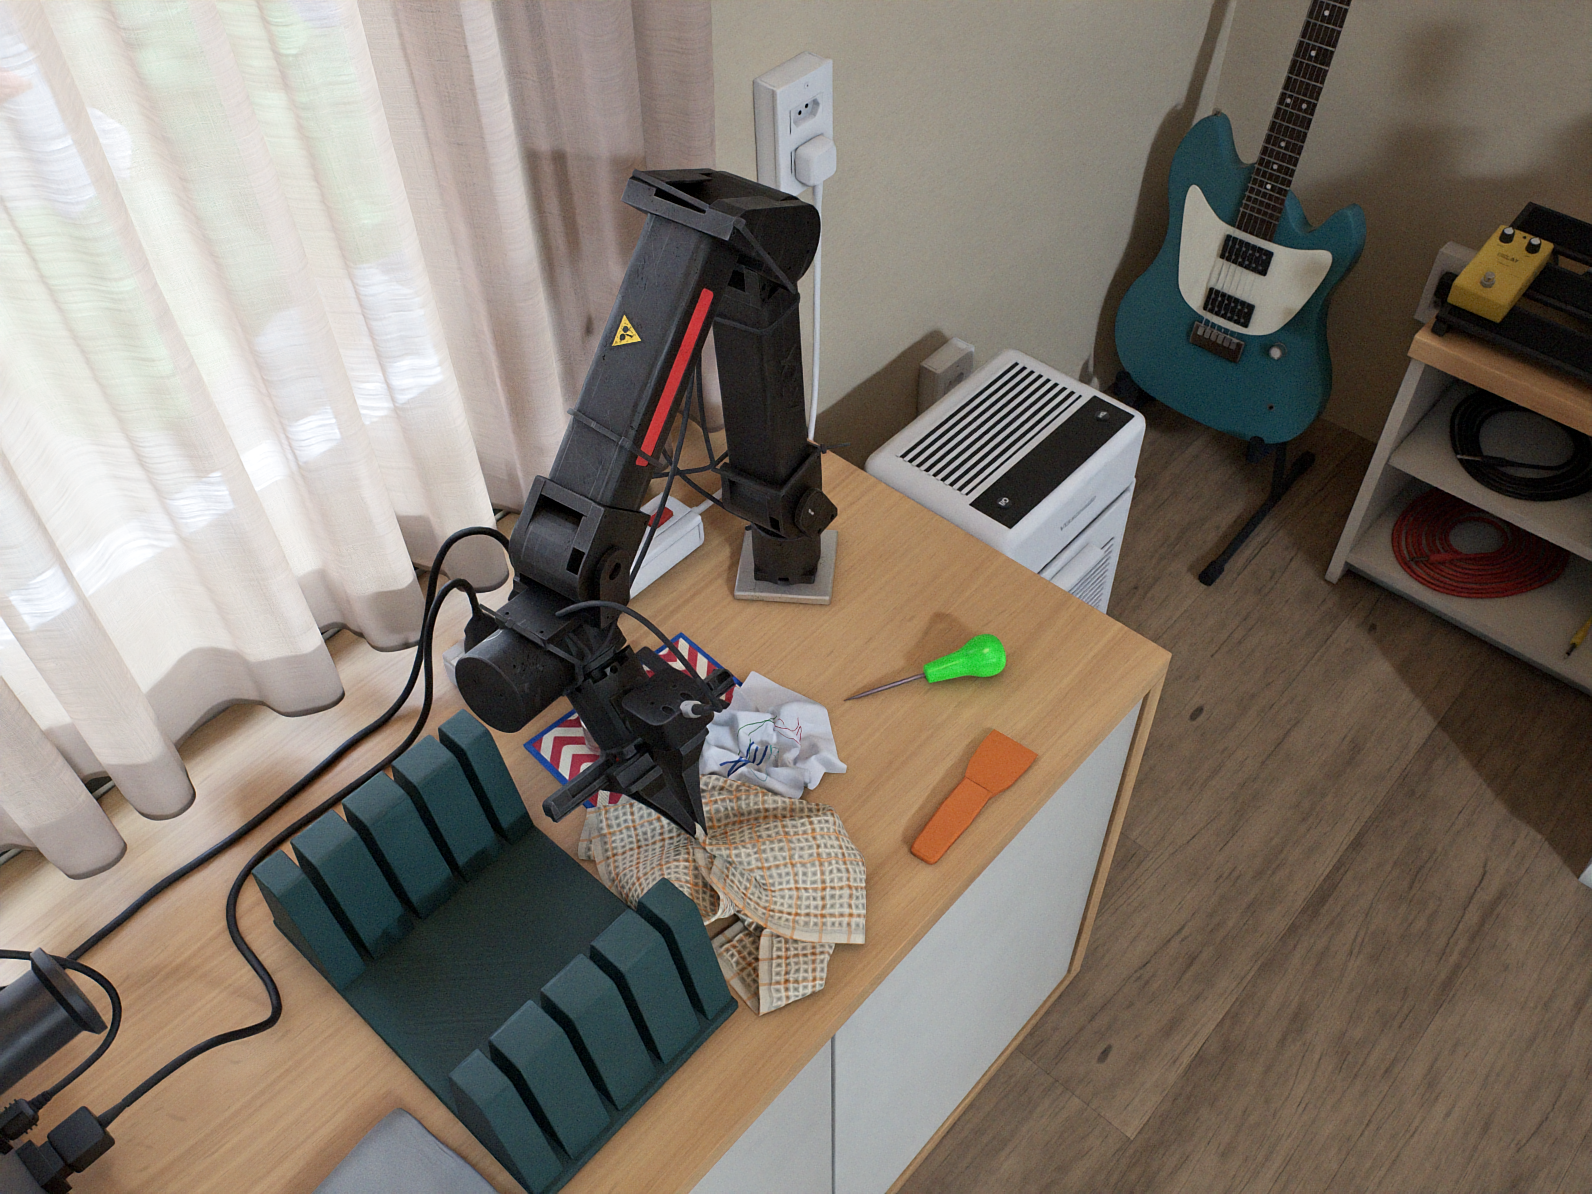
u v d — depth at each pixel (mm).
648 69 1048
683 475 1126
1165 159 2025
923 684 1156
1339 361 2165
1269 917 1657
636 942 875
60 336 824
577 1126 880
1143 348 2073
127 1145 913
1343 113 1926
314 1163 903
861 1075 1111
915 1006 1131
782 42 1264
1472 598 1896
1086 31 1668
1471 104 1801
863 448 1771
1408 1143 1477
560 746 1115
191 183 801
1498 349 1637
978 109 1573
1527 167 1798
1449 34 1769
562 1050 843
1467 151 1839
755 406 1039
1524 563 1932
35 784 915
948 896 1025
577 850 1055
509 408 1109
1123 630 1191
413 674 1138
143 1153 909
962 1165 1470
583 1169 897
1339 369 2173
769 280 944
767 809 1033
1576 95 1708
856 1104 1147
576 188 1067
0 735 874
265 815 1075
